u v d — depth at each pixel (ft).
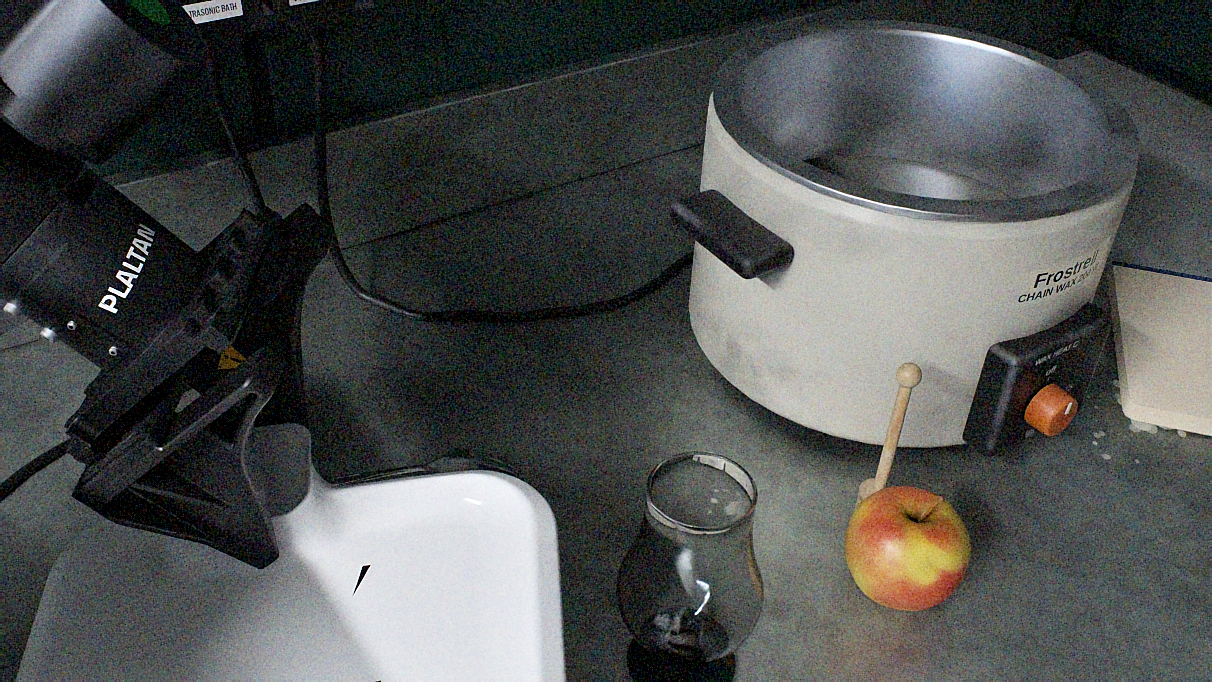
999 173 2.523
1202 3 3.493
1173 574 2.062
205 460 1.526
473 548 1.696
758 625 1.937
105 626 1.623
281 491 1.746
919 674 1.875
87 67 1.287
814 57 2.453
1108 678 1.885
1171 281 2.683
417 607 1.626
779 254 2.017
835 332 2.083
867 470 2.232
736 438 2.286
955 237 1.918
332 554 1.700
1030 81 2.384
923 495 1.942
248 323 1.681
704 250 2.297
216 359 1.722
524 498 1.703
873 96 2.547
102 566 1.686
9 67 1.288
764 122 2.458
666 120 3.070
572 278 2.678
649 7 2.922
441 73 2.692
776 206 2.027
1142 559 2.086
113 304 1.427
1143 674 1.894
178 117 2.406
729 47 3.056
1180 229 2.949
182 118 2.412
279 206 2.571
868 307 2.028
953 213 1.901
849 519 2.132
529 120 2.824
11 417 2.245
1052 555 2.085
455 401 2.335
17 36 1.281
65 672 1.555
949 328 2.030
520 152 2.860
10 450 2.177
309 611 1.630
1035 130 2.410
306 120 2.567
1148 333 2.527
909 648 1.914
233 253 1.518
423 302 2.584
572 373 2.417
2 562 1.972
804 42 2.418
